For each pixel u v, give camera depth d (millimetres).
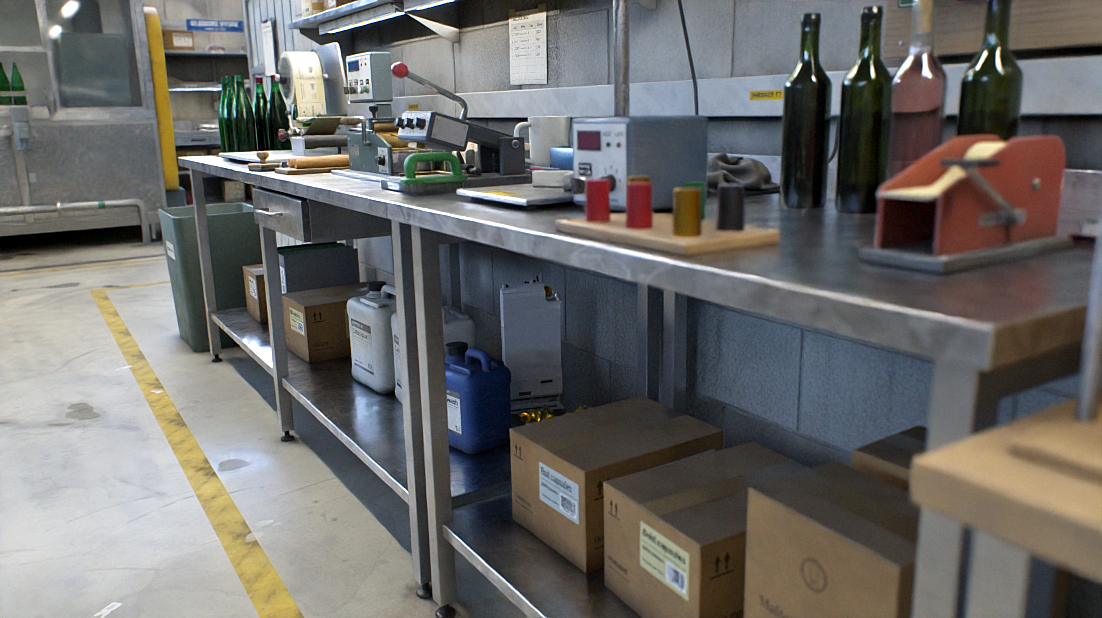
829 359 1715
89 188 6885
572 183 1364
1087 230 975
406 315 1720
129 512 2304
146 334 4187
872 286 778
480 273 2977
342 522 2221
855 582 962
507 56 2620
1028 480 559
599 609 1430
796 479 1121
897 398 1591
